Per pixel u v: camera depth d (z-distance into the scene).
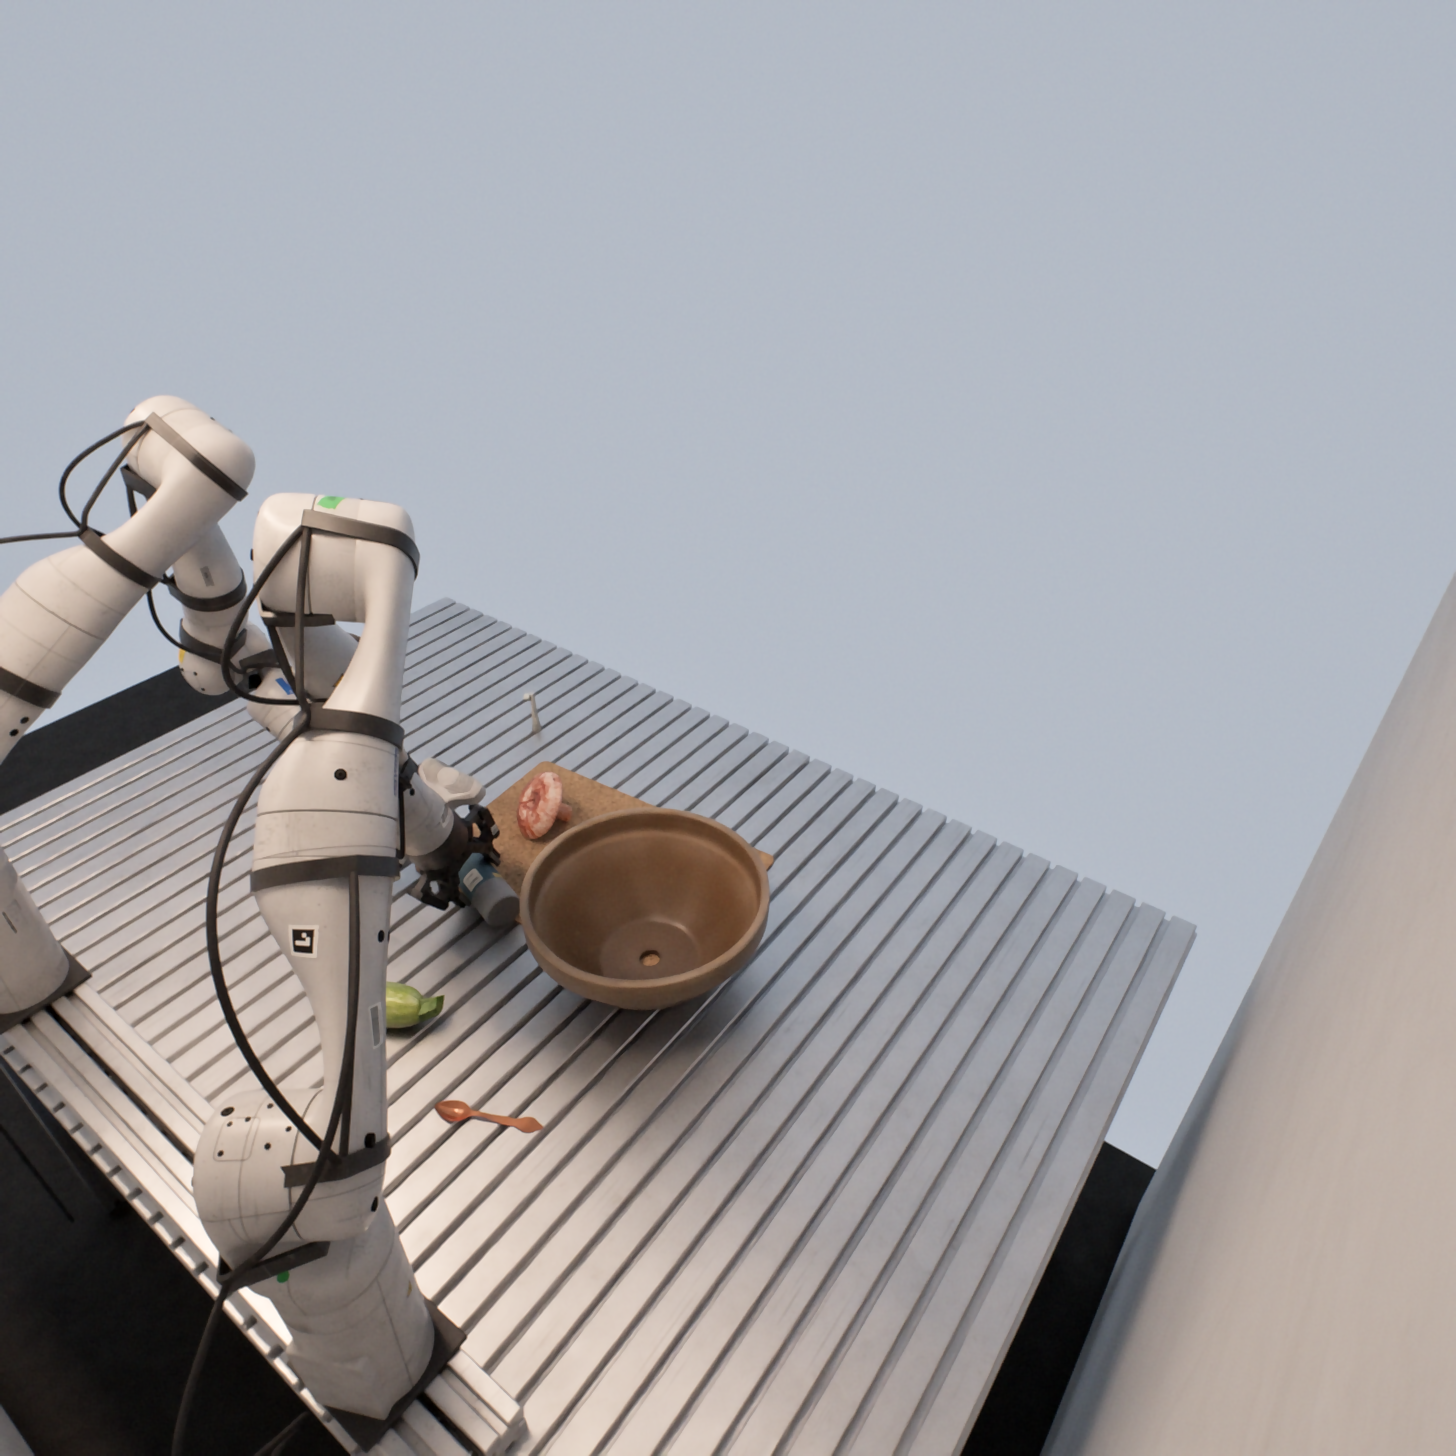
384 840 0.670
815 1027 1.128
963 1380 0.828
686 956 1.184
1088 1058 1.089
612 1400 0.813
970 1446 1.499
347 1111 0.595
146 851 1.339
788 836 1.379
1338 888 0.854
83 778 1.464
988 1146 1.002
